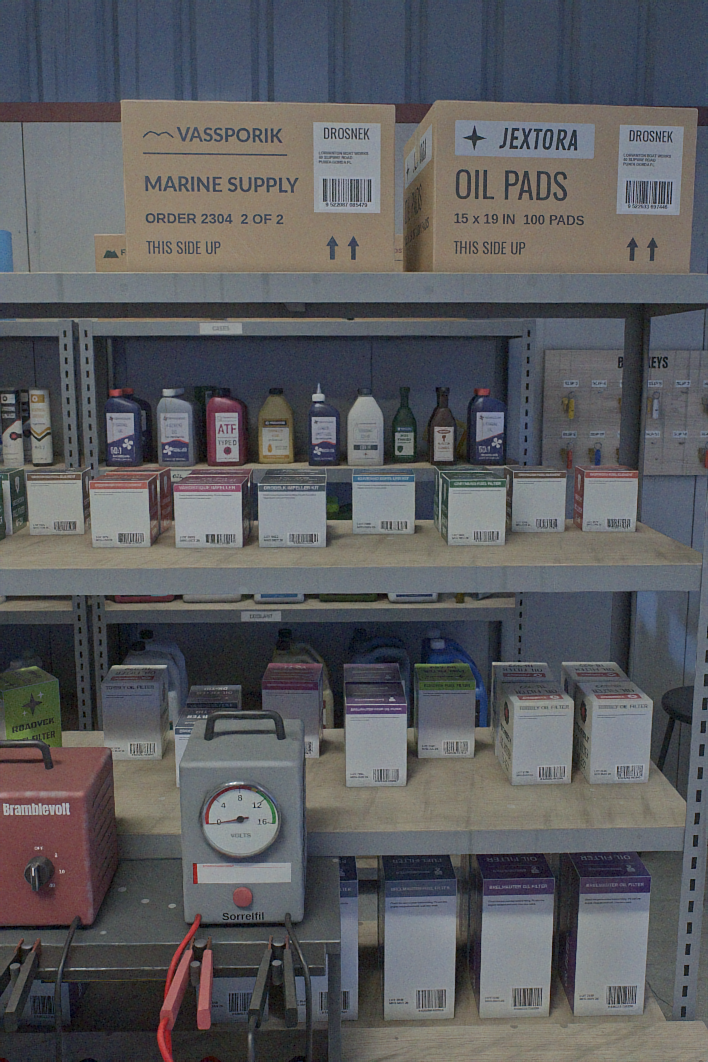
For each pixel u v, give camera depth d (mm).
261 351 3177
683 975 1548
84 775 1289
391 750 1641
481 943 1664
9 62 3070
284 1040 1496
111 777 1381
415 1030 1519
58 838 1246
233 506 1551
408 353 3190
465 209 1408
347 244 1431
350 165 1412
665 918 2914
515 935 1662
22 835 1244
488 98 3150
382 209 1426
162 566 1418
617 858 1711
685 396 3219
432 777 1689
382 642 3124
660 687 3412
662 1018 1686
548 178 1412
